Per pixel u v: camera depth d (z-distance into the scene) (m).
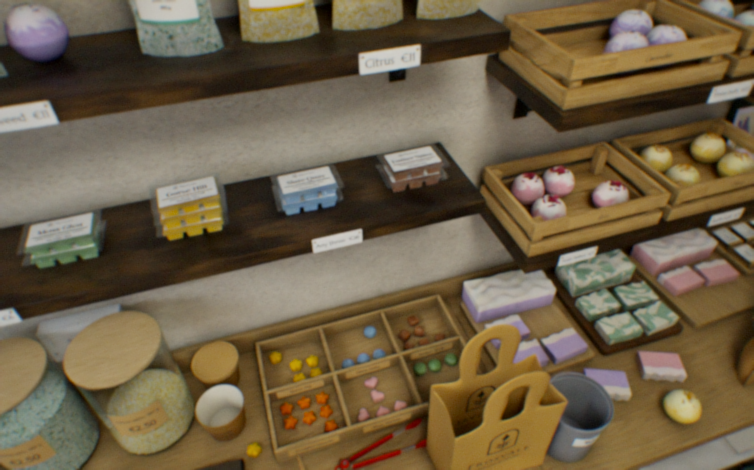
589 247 0.971
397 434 1.028
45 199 0.830
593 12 0.887
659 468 1.463
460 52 0.670
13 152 0.769
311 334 1.193
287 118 0.872
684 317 1.234
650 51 0.735
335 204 0.860
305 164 0.941
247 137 0.871
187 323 1.101
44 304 0.717
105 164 0.824
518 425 0.859
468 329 1.231
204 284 1.047
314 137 0.911
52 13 0.606
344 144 0.940
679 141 1.225
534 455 0.960
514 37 0.834
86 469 1.000
